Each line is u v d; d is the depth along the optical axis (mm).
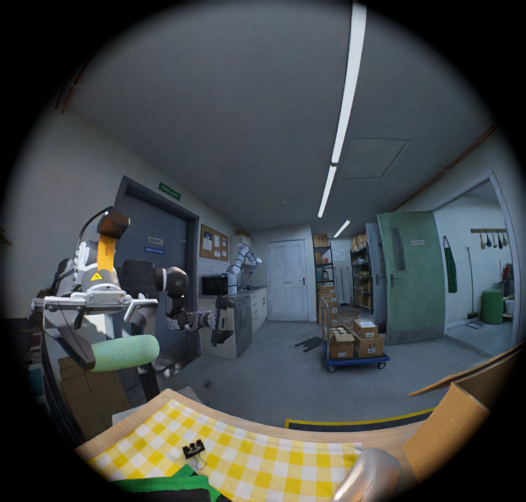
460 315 1173
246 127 898
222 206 2252
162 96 516
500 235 905
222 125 854
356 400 772
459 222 1308
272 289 3298
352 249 4180
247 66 446
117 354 89
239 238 2773
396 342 1396
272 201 2187
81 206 548
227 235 2761
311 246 3159
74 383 323
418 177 1230
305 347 1844
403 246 1507
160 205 1346
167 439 108
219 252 2411
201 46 295
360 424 549
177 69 384
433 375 679
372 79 425
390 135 807
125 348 96
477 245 1146
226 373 1297
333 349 1267
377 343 1132
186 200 1660
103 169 654
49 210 346
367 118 718
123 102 441
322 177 1561
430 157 871
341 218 2884
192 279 1735
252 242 3351
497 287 823
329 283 4396
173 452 90
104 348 86
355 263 3872
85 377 404
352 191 1816
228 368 1394
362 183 1596
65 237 462
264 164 1357
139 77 342
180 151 1035
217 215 2420
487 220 1053
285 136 999
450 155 727
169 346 1349
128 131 665
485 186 821
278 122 862
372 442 95
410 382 739
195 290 1748
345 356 1215
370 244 2030
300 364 1439
